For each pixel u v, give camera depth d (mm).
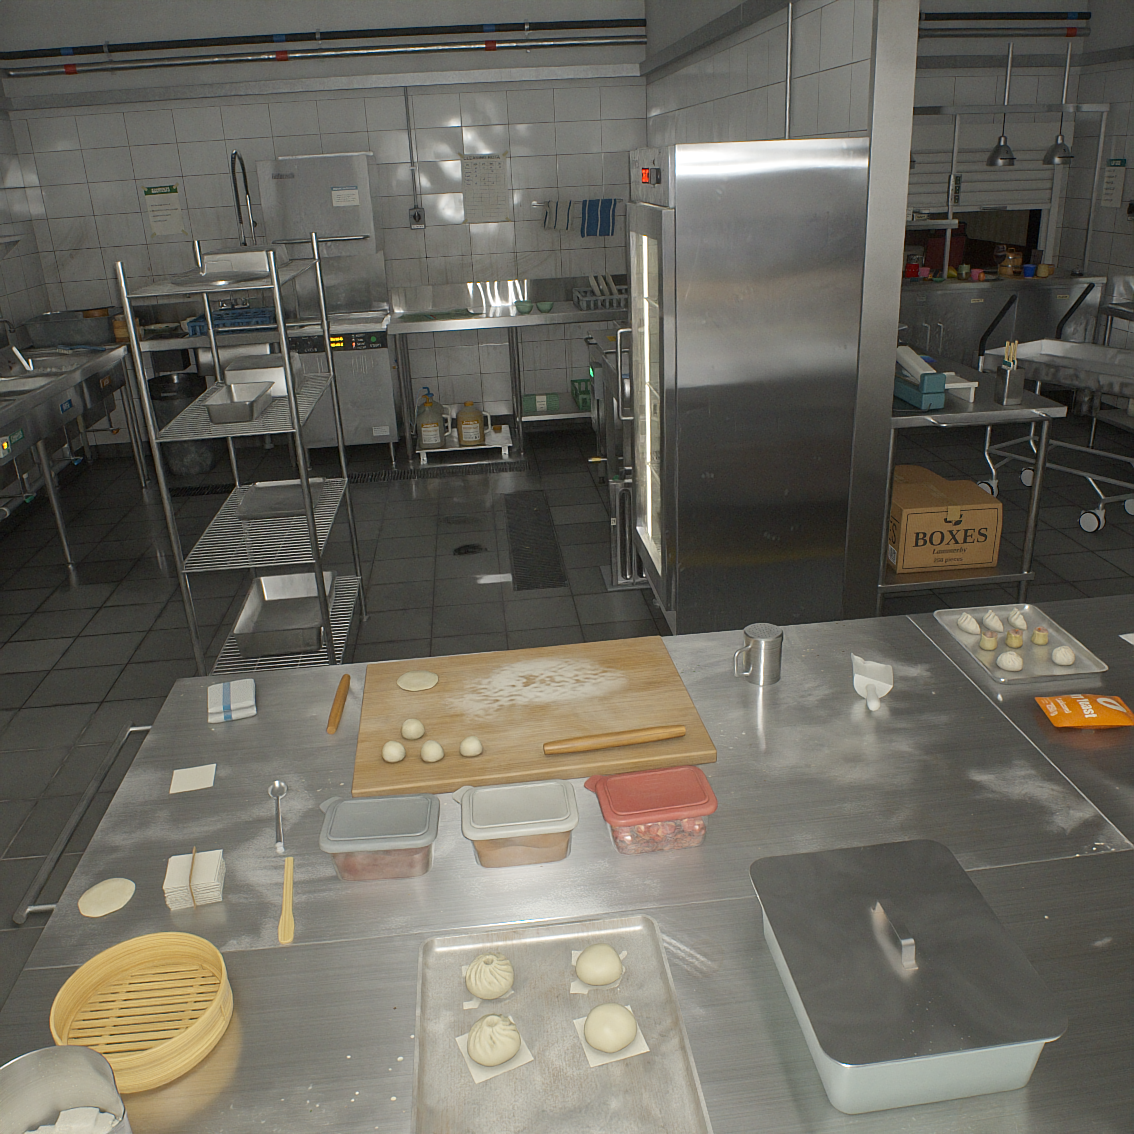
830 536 3386
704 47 4728
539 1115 1028
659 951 1222
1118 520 4784
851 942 1106
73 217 6175
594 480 5757
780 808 1508
